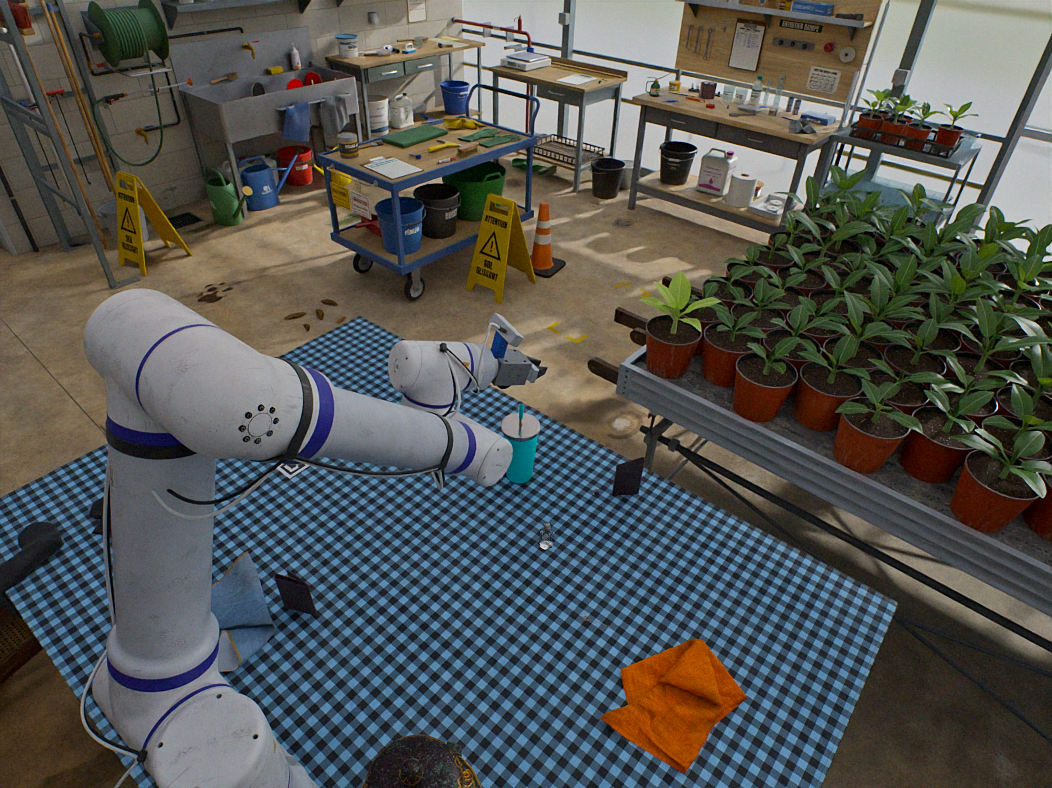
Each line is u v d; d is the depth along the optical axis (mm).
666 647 1385
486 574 1521
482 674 1328
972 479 1689
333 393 829
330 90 5125
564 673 1334
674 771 1188
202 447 709
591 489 1743
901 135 4032
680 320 2279
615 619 1436
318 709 1261
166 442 806
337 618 1419
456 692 1297
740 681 1328
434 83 6605
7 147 4196
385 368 2148
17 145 4233
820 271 2587
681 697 1292
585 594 1485
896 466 1945
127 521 846
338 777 1165
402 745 955
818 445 2012
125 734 979
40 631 1370
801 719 1269
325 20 5459
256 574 1476
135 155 4805
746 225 4769
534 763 1194
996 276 2633
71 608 1417
